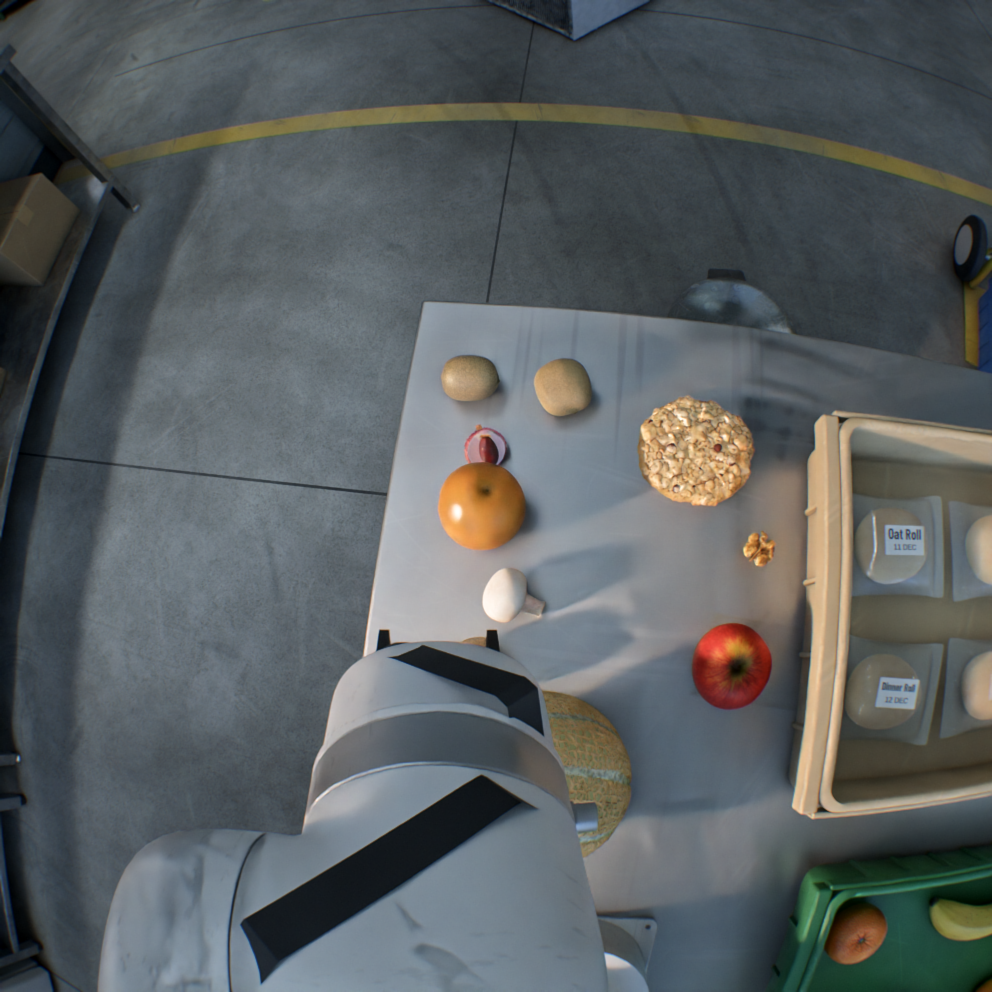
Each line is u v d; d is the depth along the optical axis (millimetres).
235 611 1485
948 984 378
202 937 99
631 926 469
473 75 1780
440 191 1676
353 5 1980
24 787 1452
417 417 603
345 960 99
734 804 489
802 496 541
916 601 491
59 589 1571
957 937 375
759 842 477
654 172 1609
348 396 1567
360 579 1463
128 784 1419
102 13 2426
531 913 113
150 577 1536
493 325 614
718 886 472
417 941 104
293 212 1732
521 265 1588
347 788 150
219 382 1631
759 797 487
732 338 581
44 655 1534
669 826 493
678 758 506
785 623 519
